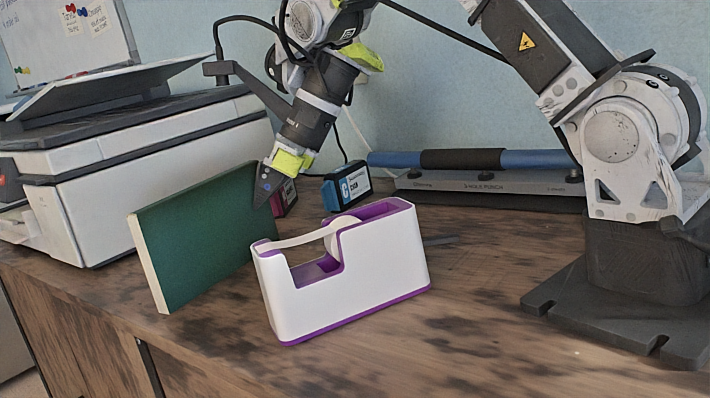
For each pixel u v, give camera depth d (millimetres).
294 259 614
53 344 914
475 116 748
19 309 1002
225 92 846
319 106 611
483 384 346
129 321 547
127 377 694
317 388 377
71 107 939
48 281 717
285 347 437
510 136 723
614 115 355
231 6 1008
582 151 382
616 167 368
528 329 393
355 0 533
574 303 396
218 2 1029
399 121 839
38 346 1005
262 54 997
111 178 719
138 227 515
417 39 766
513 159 562
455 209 662
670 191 346
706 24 539
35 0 1542
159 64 793
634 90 352
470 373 359
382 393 358
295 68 633
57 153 668
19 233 861
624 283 393
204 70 605
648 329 350
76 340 802
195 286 568
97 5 1312
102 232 713
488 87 719
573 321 378
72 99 854
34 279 749
